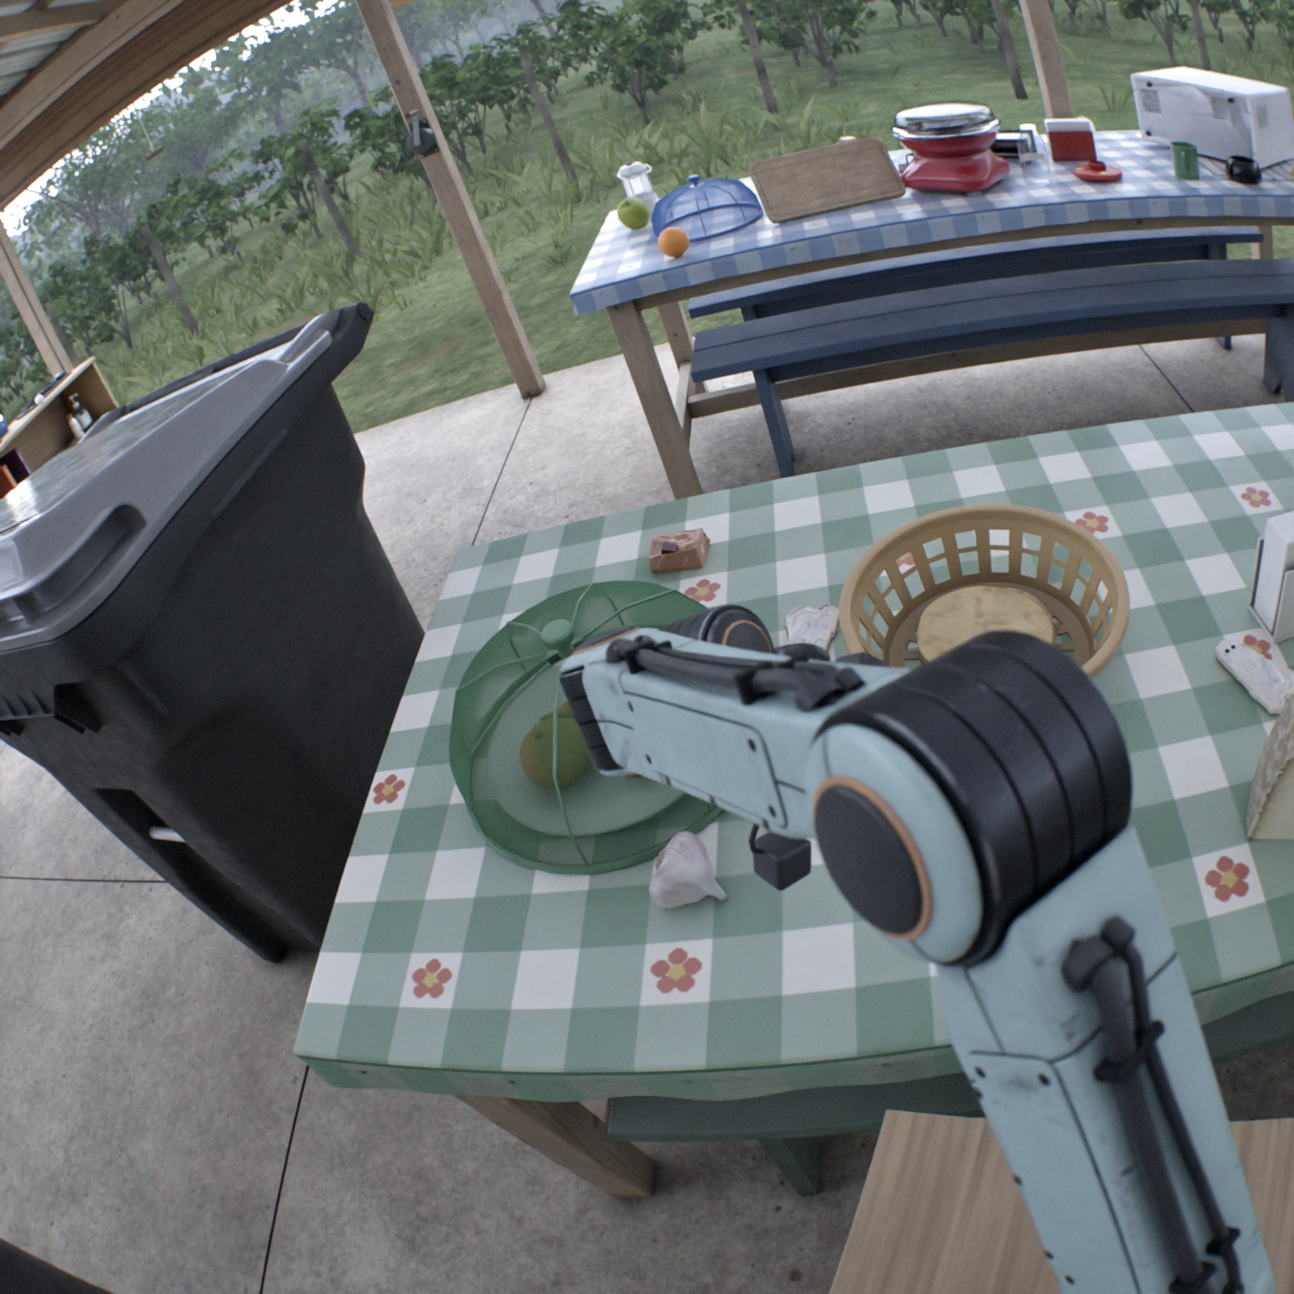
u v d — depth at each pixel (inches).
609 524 49.35
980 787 6.74
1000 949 7.01
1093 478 40.16
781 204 81.59
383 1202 52.04
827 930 28.07
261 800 53.01
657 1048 26.66
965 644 8.35
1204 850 24.97
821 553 42.11
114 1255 49.80
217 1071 63.69
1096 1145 6.46
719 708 10.86
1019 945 6.77
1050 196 71.86
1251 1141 17.60
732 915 29.61
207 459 43.76
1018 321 80.90
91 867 89.01
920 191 79.97
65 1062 67.47
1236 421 40.00
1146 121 78.39
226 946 74.34
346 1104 59.05
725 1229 45.80
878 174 80.24
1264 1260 6.20
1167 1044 6.78
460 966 31.10
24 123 100.08
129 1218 52.82
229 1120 59.64
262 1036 65.63
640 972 28.97
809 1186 44.52
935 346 89.09
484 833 34.82
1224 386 90.92
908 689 7.70
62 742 48.30
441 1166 53.60
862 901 7.84
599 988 28.93
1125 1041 6.32
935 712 7.22
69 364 139.11
